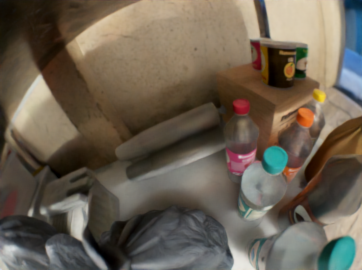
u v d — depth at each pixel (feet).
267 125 0.941
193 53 1.770
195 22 1.454
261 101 0.904
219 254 0.443
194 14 1.367
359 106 1.331
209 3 1.271
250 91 0.996
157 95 2.060
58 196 0.821
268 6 1.305
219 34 1.637
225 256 0.473
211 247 0.462
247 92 1.045
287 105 0.795
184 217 0.588
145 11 1.192
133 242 0.371
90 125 1.612
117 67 1.590
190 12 1.337
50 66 0.891
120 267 0.229
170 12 1.286
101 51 1.357
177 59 1.776
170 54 1.701
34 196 0.760
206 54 1.822
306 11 1.235
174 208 0.693
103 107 1.593
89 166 2.544
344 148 0.400
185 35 1.562
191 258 0.366
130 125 2.253
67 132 1.881
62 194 0.832
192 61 1.850
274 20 1.506
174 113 2.360
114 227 0.503
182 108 2.340
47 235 0.368
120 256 0.266
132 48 1.490
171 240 0.423
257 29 1.634
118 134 1.856
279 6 1.277
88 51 1.275
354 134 0.310
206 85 2.174
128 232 0.430
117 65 1.572
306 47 0.651
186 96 2.213
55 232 0.498
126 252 0.314
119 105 1.964
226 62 1.977
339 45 1.346
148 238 0.398
